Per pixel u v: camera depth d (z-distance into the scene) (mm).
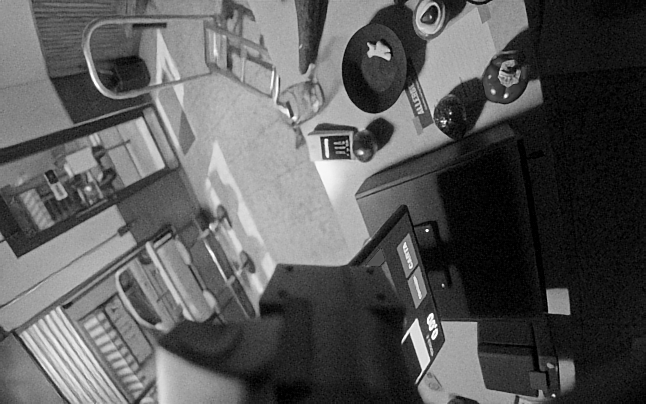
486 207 468
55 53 2220
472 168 457
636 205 951
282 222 2613
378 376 67
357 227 825
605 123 920
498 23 410
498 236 475
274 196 2515
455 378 837
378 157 678
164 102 3128
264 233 2911
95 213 2617
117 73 2747
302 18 574
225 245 3735
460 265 553
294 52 692
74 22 2097
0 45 1804
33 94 2296
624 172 938
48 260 2200
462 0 427
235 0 1809
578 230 1126
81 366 2219
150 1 2444
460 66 475
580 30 856
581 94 934
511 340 561
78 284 2359
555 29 900
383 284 162
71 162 2520
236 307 3842
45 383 1958
